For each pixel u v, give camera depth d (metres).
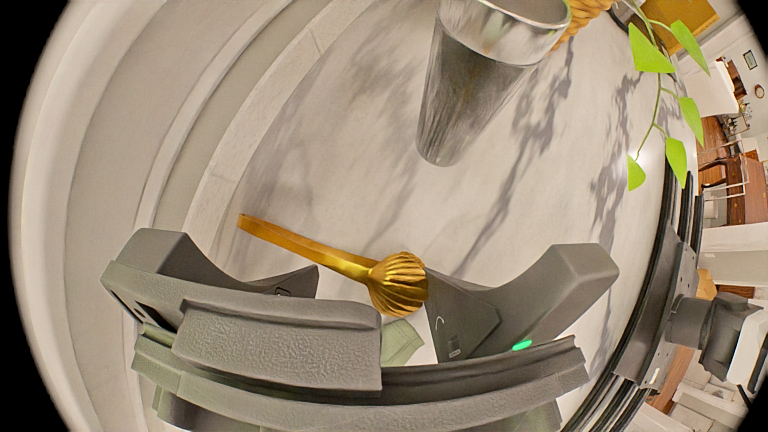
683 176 0.076
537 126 0.198
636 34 0.056
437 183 0.191
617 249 0.190
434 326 0.119
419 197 0.190
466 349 0.080
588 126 0.201
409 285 0.126
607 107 0.205
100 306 0.054
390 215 0.188
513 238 0.188
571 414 0.171
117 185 0.062
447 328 0.101
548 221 0.190
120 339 0.070
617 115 0.205
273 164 0.190
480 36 0.057
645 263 0.189
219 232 0.183
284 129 0.193
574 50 0.212
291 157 0.191
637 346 0.154
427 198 0.190
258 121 0.174
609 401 0.172
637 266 0.188
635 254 0.190
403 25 0.206
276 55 0.155
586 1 0.101
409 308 0.126
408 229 0.187
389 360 0.163
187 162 0.126
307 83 0.197
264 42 0.134
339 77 0.198
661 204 0.195
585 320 0.182
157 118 0.075
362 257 0.180
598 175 0.196
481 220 0.189
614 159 0.199
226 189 0.175
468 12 0.052
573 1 0.108
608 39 0.221
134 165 0.071
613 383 0.156
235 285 0.052
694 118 0.059
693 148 0.212
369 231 0.186
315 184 0.189
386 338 0.168
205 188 0.148
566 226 0.190
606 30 0.223
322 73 0.199
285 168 0.190
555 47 0.185
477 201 0.190
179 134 0.100
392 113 0.196
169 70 0.067
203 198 0.150
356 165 0.191
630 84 0.213
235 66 0.124
